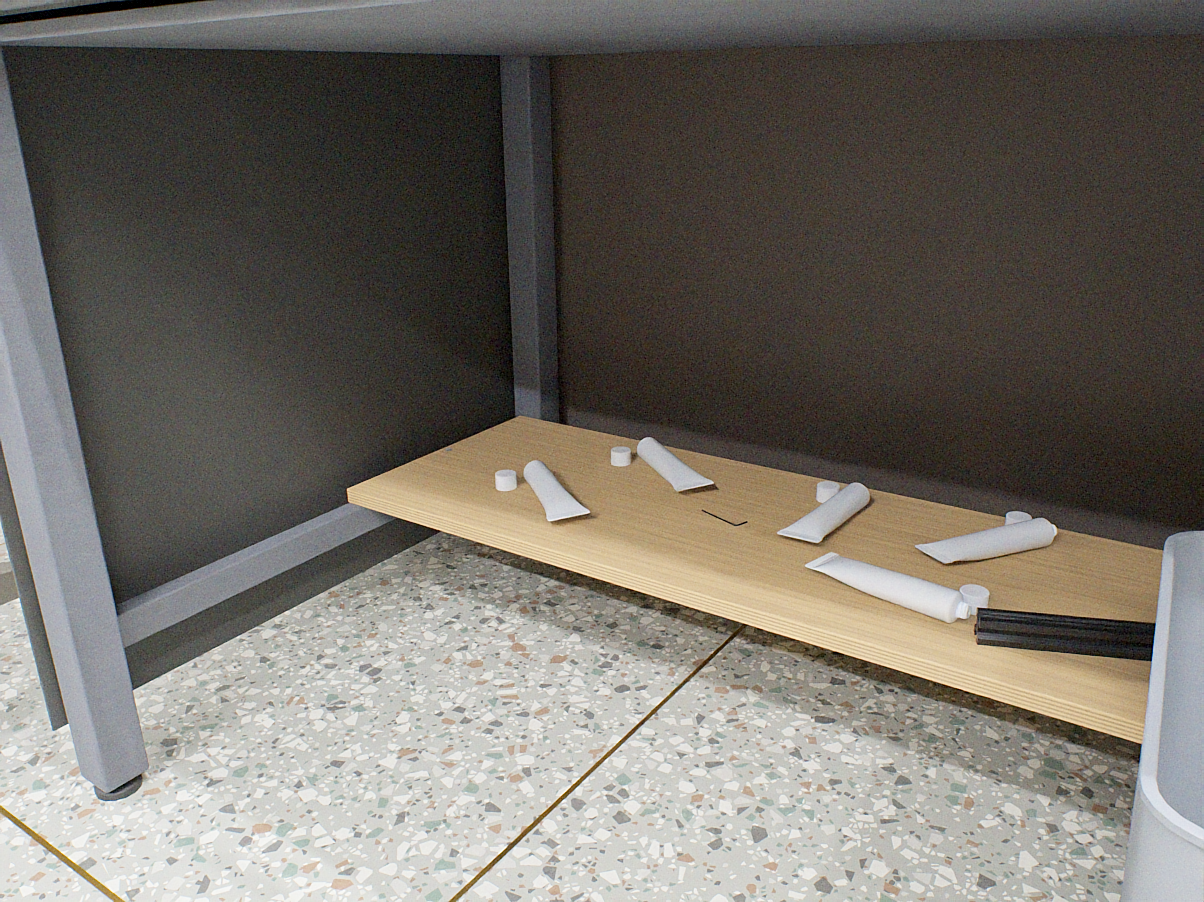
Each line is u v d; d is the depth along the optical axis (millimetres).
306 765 847
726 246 1049
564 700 933
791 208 996
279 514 949
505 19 506
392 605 1111
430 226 1044
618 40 744
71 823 781
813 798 799
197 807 798
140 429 811
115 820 784
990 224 892
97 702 770
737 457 1119
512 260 1141
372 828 773
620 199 1106
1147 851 332
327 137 912
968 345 936
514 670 983
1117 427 882
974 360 937
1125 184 822
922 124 900
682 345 1117
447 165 1048
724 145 1017
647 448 1025
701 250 1068
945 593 717
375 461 1042
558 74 1104
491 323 1156
